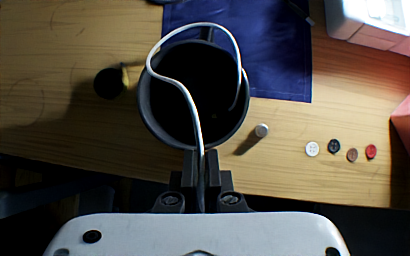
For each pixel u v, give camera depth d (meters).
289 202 1.019
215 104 0.372
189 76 0.379
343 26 0.269
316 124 0.336
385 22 0.255
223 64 0.336
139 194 1.206
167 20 0.397
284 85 0.349
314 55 0.335
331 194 0.328
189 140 0.359
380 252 0.486
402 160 0.289
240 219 0.093
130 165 0.414
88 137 0.434
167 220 0.098
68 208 0.718
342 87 0.323
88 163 0.434
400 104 0.287
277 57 0.351
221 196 0.131
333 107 0.328
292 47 0.344
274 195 0.354
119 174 0.420
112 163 0.423
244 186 0.366
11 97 0.480
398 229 0.470
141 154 0.410
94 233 0.096
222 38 0.374
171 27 0.395
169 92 0.384
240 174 0.368
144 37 0.408
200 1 0.382
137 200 1.208
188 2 0.387
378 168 0.304
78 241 0.094
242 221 0.092
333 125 0.328
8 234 0.687
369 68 0.307
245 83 0.288
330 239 0.077
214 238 0.087
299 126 0.344
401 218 0.475
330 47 0.327
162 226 0.096
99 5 0.430
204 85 0.376
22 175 0.761
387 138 0.299
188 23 0.388
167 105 0.384
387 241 0.478
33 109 0.465
